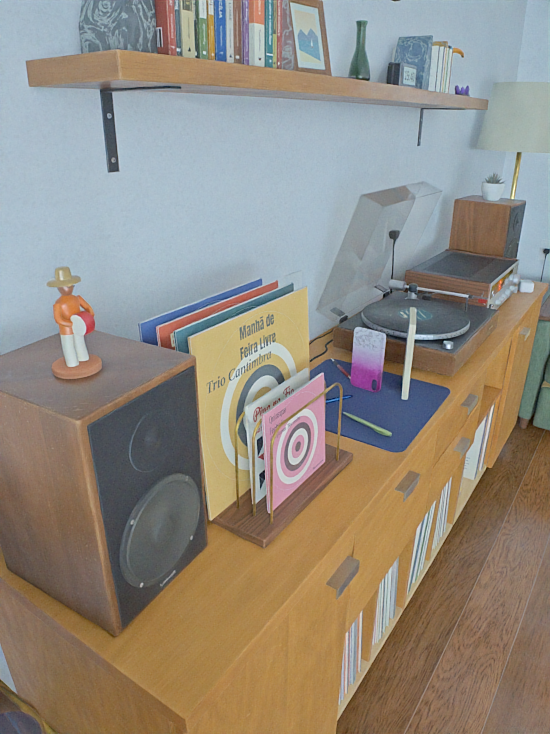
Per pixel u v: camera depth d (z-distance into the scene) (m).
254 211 1.283
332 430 1.175
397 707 1.404
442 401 1.298
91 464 0.590
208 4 0.786
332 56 1.395
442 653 1.553
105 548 0.639
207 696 0.634
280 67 0.965
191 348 0.774
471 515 2.110
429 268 1.921
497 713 1.385
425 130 2.024
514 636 1.602
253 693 0.776
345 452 1.073
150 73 0.701
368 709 1.400
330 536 0.882
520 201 2.143
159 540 0.716
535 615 1.672
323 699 1.070
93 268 0.944
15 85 0.753
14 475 0.673
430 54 1.540
